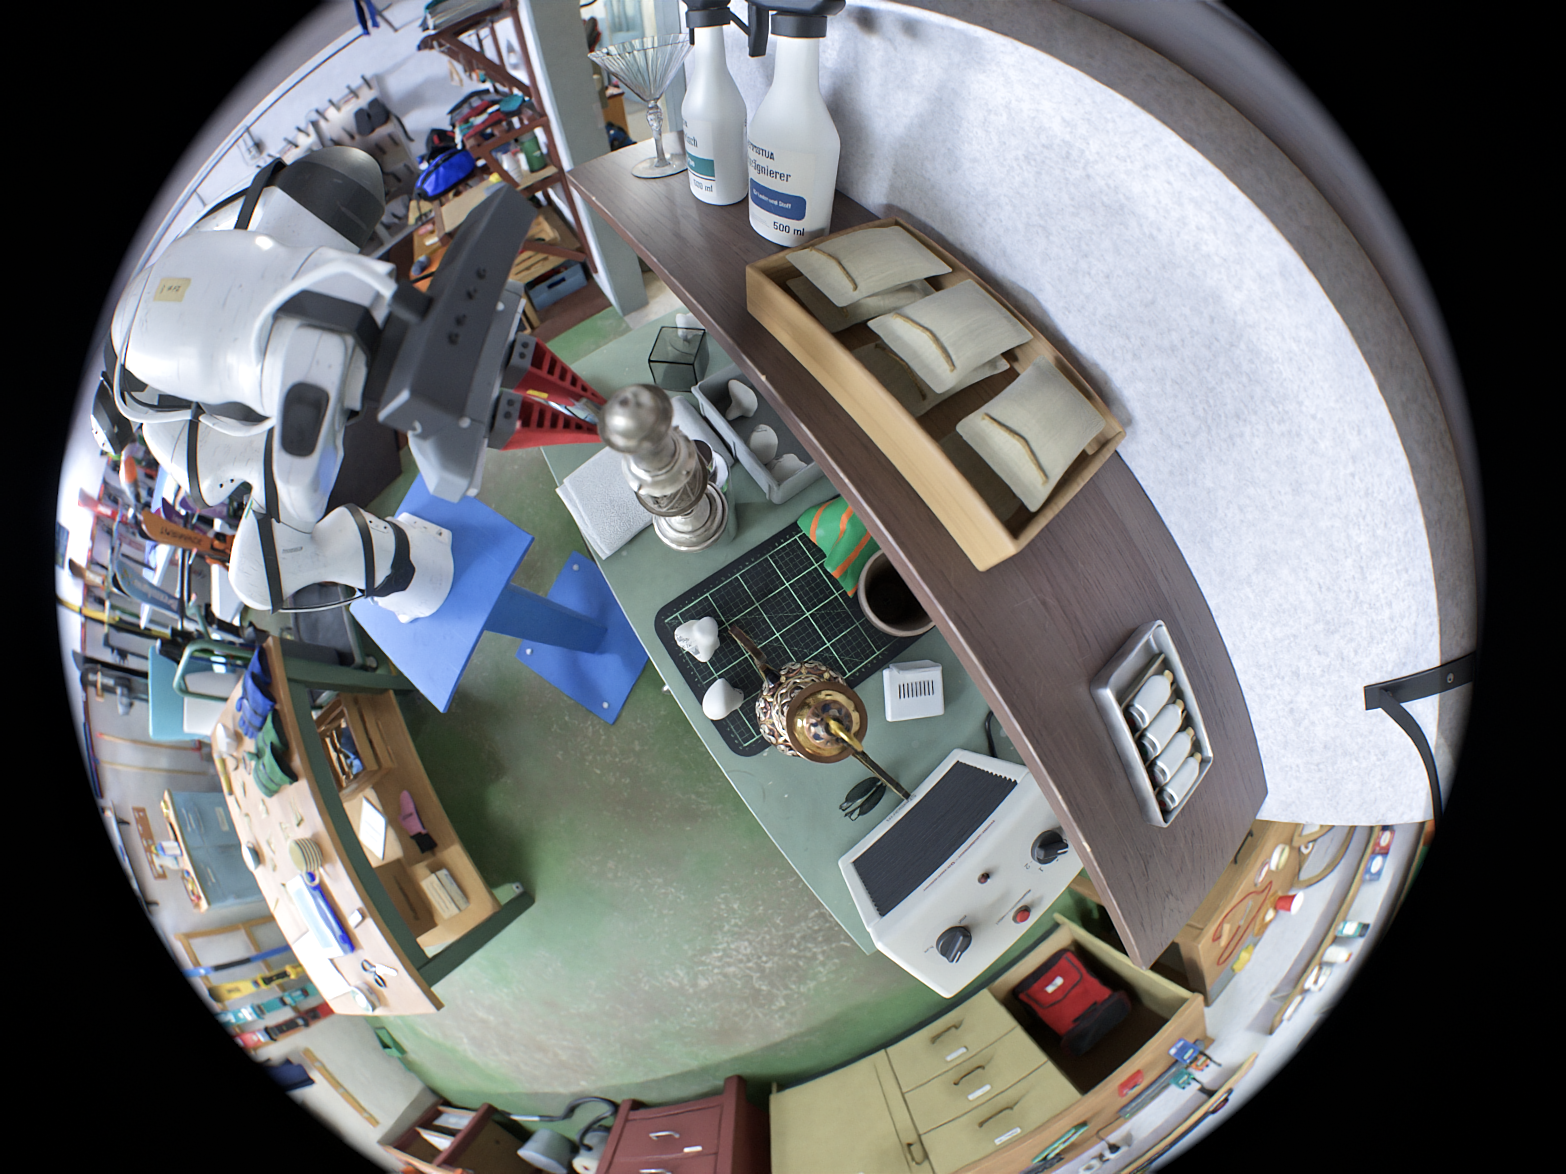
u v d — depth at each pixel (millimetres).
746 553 637
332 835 577
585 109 848
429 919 946
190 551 542
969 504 225
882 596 617
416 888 998
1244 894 481
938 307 225
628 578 628
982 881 304
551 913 1185
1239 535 201
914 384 257
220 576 1230
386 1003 423
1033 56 112
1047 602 250
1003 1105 430
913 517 263
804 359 282
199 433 170
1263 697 206
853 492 268
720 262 321
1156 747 201
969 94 175
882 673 599
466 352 127
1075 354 272
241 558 250
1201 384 183
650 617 614
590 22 675
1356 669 101
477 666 1425
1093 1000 703
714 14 154
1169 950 764
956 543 259
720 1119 707
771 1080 971
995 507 242
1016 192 217
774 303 264
